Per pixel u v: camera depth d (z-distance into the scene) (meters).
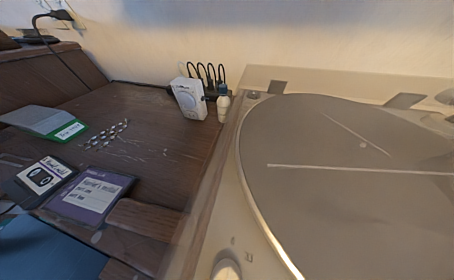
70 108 0.338
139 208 0.131
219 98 0.238
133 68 0.452
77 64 0.418
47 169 0.193
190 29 0.298
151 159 0.215
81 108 0.338
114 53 0.422
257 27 0.259
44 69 0.355
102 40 0.394
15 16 0.416
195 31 0.298
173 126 0.279
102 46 0.413
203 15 0.269
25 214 0.534
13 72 0.311
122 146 0.237
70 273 0.409
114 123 0.289
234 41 0.292
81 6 0.328
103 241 0.137
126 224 0.121
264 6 0.232
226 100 0.236
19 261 0.430
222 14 0.258
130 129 0.273
